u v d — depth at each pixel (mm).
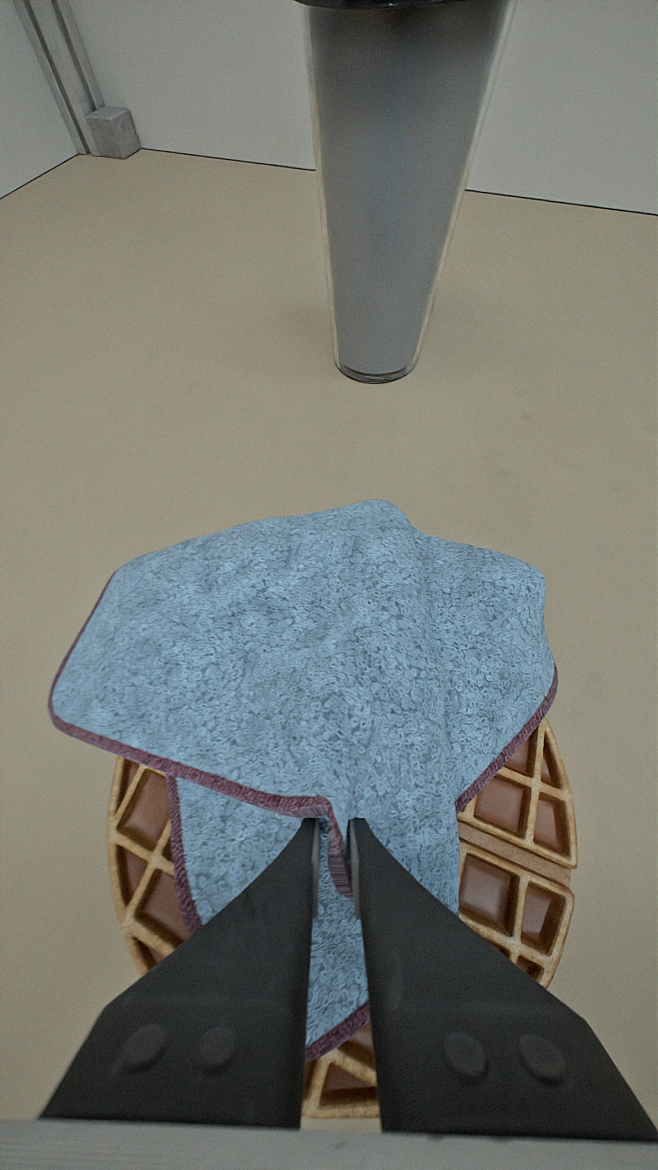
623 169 339
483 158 372
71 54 444
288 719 125
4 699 186
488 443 240
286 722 125
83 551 222
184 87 433
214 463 246
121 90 464
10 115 440
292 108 406
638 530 206
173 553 185
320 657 135
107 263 373
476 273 326
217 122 446
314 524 175
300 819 114
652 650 178
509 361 273
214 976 53
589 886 141
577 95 319
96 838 157
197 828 122
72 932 144
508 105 339
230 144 458
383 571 145
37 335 324
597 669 175
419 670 127
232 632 155
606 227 347
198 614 162
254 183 435
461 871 132
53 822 161
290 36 365
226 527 223
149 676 155
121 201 435
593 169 347
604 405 249
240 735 132
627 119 317
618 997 128
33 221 426
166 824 148
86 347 312
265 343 300
